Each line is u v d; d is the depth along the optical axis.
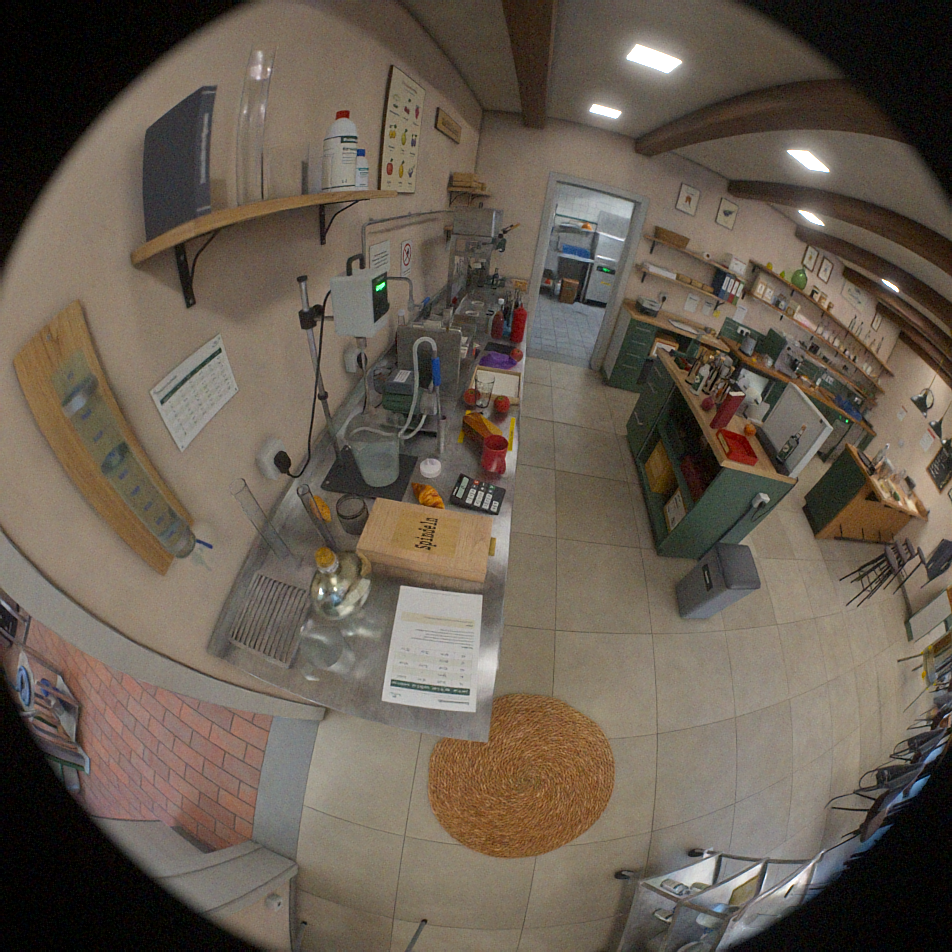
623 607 1.716
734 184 1.687
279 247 0.565
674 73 0.489
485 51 0.656
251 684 0.656
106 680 0.655
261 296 0.574
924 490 1.579
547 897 0.530
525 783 1.019
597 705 1.316
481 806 0.921
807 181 0.789
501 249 2.493
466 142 1.670
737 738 1.096
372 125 0.637
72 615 0.144
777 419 1.466
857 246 1.048
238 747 0.851
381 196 0.631
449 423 1.210
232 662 0.541
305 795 0.798
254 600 0.651
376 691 0.591
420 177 1.208
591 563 1.906
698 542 1.838
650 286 2.830
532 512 2.128
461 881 0.604
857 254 1.088
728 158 1.250
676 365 1.952
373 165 0.784
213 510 0.558
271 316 0.637
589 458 2.564
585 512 2.179
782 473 1.333
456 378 1.253
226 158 0.264
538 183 2.247
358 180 0.606
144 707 0.720
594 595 1.759
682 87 0.589
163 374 0.360
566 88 1.039
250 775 0.768
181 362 0.399
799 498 2.627
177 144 0.106
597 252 4.913
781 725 1.083
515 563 1.857
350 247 0.892
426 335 1.127
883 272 0.858
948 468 1.091
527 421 2.790
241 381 0.594
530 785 1.012
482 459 1.085
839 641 1.437
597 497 2.286
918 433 1.721
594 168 2.046
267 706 0.699
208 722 0.874
